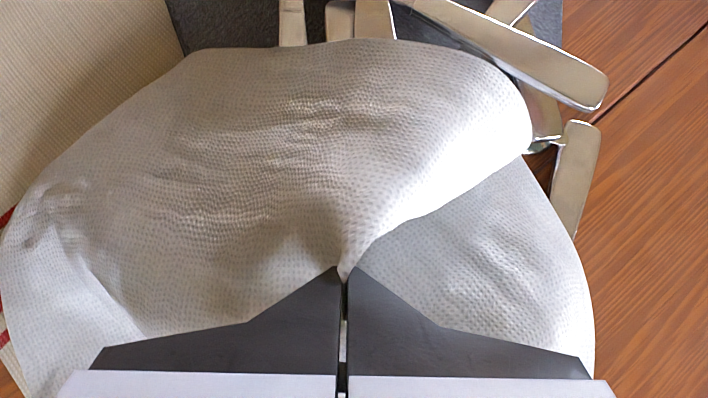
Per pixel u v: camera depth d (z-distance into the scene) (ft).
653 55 0.847
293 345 0.273
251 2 0.792
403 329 0.300
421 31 0.731
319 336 0.286
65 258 0.699
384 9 0.674
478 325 0.592
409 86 0.553
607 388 0.236
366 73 0.600
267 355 0.262
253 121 0.661
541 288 0.605
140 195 0.635
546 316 0.590
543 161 0.804
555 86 0.684
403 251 0.646
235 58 0.732
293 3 0.711
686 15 0.864
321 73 0.647
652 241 0.778
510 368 0.259
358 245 0.395
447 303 0.614
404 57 0.592
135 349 0.263
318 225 0.446
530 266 0.617
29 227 0.724
